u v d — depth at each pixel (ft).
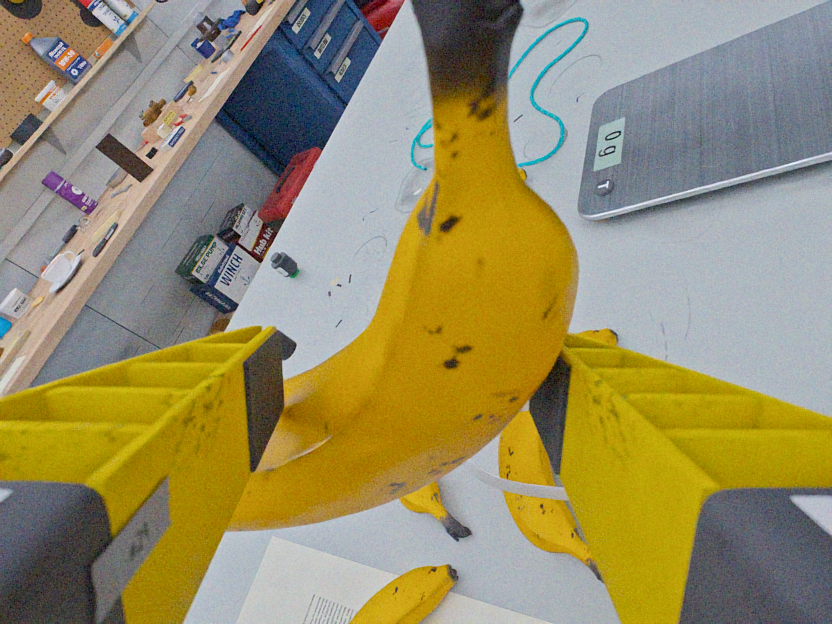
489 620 1.126
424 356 0.288
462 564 1.235
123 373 0.289
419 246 0.255
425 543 1.325
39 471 0.213
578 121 1.876
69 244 7.106
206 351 0.332
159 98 8.566
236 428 0.298
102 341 7.699
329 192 2.844
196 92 7.585
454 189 0.234
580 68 2.049
